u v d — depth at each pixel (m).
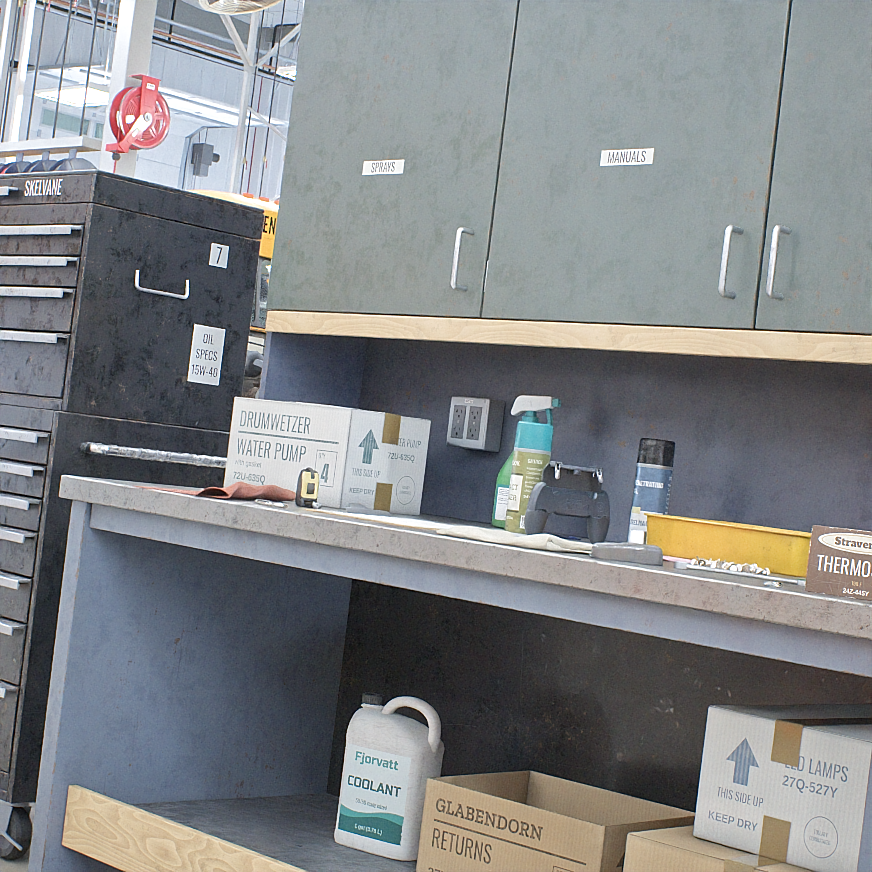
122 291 3.975
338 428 3.577
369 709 3.556
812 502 3.257
